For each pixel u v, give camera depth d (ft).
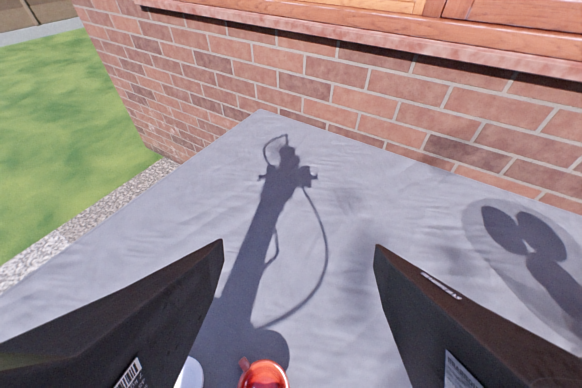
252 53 3.071
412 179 2.341
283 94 3.205
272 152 2.631
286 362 1.358
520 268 1.727
